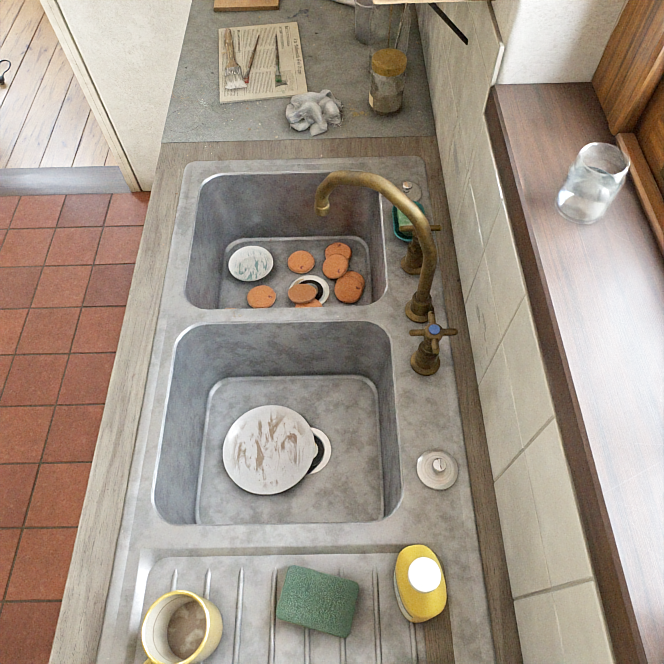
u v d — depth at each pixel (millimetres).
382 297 935
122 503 767
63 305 2032
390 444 884
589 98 722
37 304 2036
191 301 984
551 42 695
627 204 624
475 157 830
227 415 1035
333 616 663
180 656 667
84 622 692
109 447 810
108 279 2089
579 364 521
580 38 691
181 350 917
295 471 967
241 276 1197
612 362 521
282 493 957
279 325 924
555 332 543
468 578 707
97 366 1896
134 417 834
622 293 562
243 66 1272
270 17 1384
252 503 950
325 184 798
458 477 774
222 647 678
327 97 1178
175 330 910
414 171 1089
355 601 671
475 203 836
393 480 849
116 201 2298
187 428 930
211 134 1160
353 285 1156
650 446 478
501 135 703
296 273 1204
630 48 638
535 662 616
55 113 2604
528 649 638
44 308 2028
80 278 2095
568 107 713
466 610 688
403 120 1171
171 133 1165
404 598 559
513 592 689
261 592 709
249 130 1164
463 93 898
